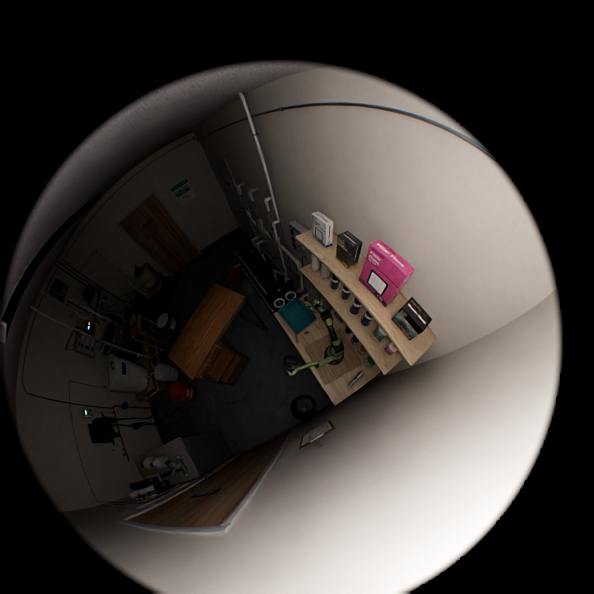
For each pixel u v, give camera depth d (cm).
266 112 36.0
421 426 33.5
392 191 40.1
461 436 17.3
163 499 73.2
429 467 18.3
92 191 43.3
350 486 30.9
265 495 48.8
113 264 214.8
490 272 22.5
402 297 74.0
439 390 41.2
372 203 53.6
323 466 52.5
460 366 39.3
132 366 209.2
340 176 54.9
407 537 7.5
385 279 62.4
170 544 18.8
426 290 57.5
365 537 12.3
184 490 95.1
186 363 166.9
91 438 104.6
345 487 31.7
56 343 99.2
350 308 111.6
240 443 223.4
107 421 128.0
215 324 173.7
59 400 79.1
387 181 38.1
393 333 70.0
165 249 294.9
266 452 140.6
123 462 132.1
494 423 10.9
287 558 13.4
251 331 273.7
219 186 241.5
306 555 13.1
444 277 44.2
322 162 54.6
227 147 102.5
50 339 87.6
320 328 160.8
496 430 9.4
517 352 12.5
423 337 66.1
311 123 33.9
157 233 252.3
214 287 190.2
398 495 17.7
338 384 142.7
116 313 273.0
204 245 349.0
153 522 34.9
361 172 44.0
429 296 57.5
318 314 165.3
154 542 17.8
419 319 56.8
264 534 23.7
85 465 70.9
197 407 251.6
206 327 175.0
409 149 18.9
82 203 43.3
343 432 78.4
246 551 17.5
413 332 61.7
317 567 9.3
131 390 204.2
